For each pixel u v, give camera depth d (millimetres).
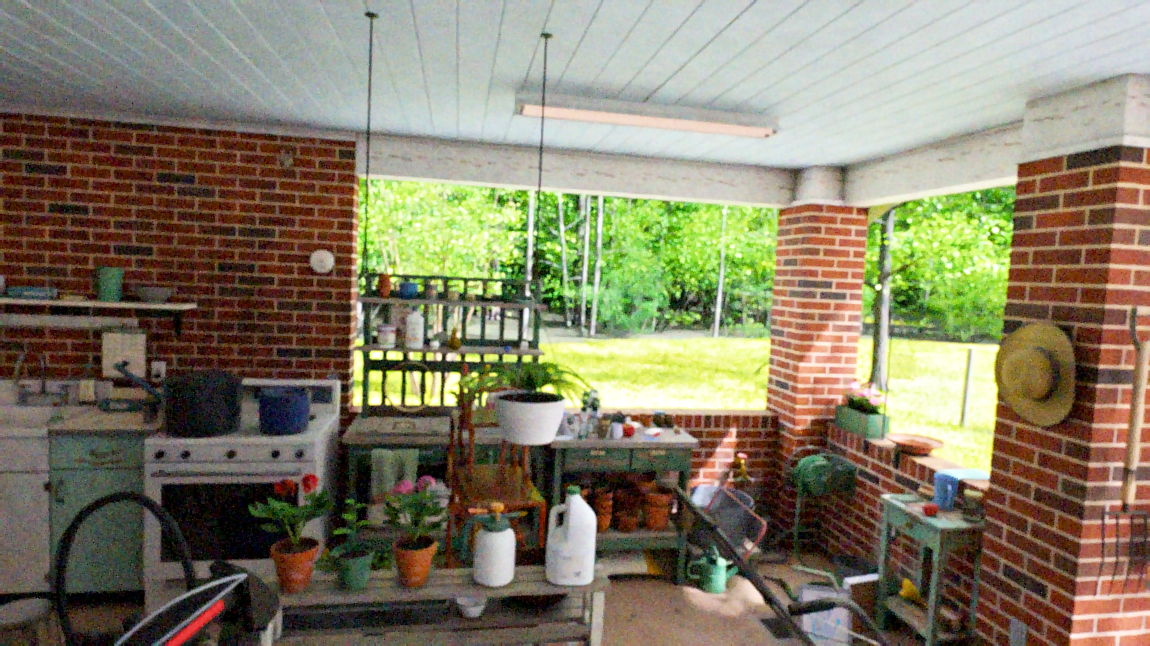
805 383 4231
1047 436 2436
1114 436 2284
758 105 2820
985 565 2696
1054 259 2433
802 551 4319
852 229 4211
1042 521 2444
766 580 3870
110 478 3160
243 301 3768
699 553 3805
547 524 3821
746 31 1999
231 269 3743
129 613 3180
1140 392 2200
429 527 1969
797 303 4260
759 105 2819
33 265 3560
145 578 3069
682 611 3459
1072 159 2376
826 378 4256
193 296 3720
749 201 4306
